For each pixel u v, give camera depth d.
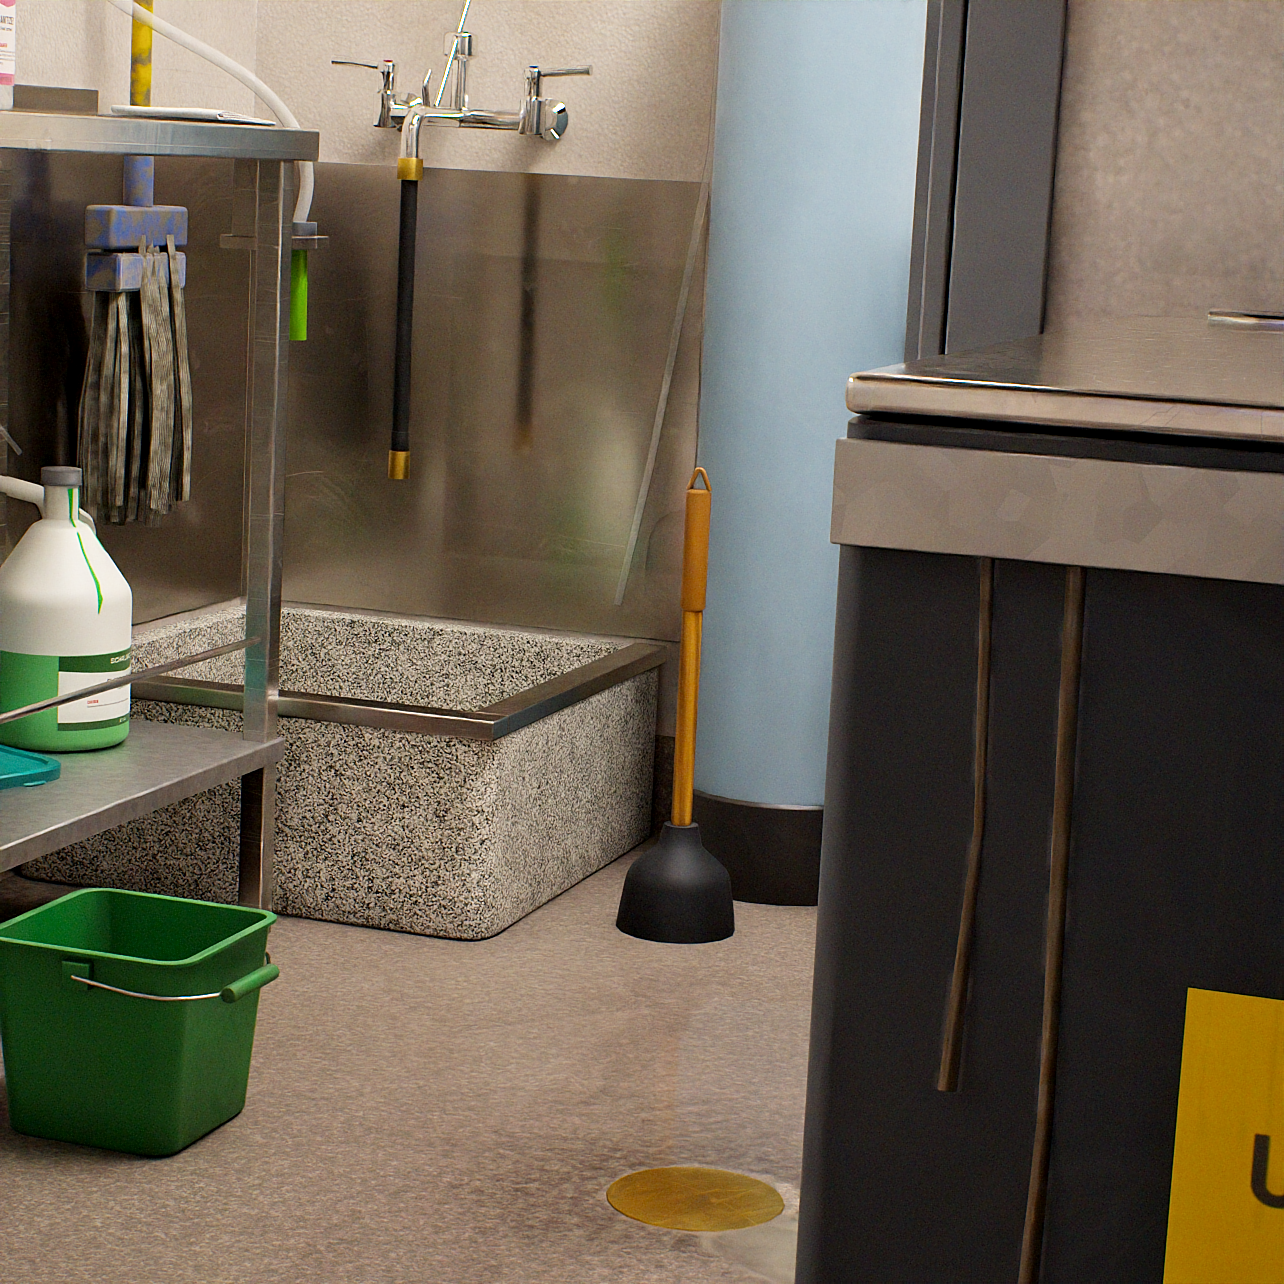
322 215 3.927
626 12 3.752
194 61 3.767
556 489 3.873
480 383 3.887
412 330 3.908
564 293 3.831
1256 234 1.287
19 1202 2.446
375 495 3.960
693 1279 2.353
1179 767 0.805
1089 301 1.315
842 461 0.820
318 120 3.912
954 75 1.314
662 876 3.360
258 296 3.174
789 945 3.371
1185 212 1.295
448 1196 2.511
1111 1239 0.831
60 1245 2.356
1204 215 1.293
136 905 2.735
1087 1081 0.827
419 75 3.856
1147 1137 0.823
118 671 3.163
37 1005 2.567
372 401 3.942
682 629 3.359
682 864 3.368
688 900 3.354
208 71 3.806
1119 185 1.303
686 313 3.780
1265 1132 0.811
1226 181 1.288
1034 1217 0.837
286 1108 2.716
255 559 3.220
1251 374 0.898
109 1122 2.569
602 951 3.306
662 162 3.764
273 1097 2.746
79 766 3.081
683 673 3.363
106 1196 2.469
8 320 3.308
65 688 3.122
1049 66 1.300
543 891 3.480
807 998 3.161
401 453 3.694
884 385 0.817
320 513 3.990
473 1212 2.476
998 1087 0.835
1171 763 0.806
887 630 0.827
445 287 3.884
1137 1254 0.829
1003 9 1.303
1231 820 0.803
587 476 3.856
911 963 0.839
